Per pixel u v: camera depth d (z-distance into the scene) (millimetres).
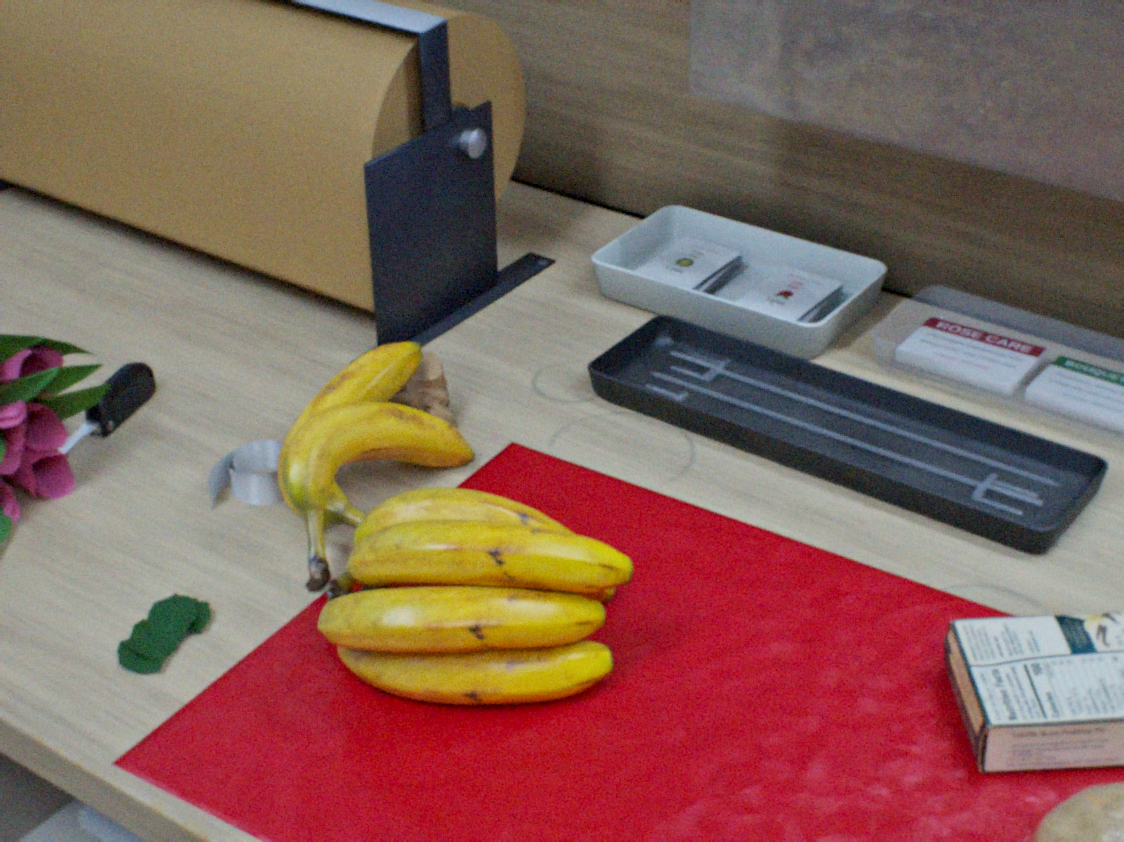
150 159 1447
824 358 1347
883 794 960
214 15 1388
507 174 1440
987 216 1355
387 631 982
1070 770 973
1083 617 1020
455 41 1337
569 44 1522
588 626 1012
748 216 1488
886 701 1022
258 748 999
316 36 1337
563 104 1554
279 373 1343
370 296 1357
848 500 1190
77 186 1520
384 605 987
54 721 1021
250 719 1019
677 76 1469
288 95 1336
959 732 999
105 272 1486
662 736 1001
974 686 980
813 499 1192
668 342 1357
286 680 1047
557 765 983
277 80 1342
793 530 1163
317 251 1372
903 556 1138
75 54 1457
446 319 1402
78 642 1080
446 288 1393
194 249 1518
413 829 945
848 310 1355
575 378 1329
